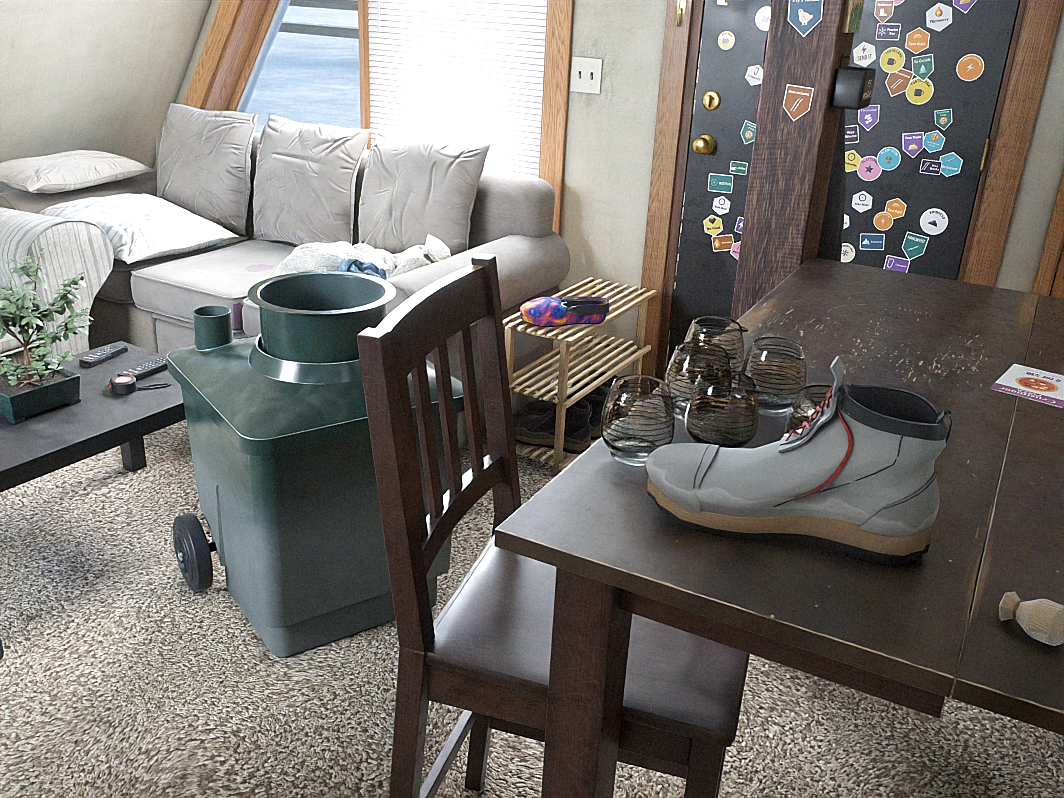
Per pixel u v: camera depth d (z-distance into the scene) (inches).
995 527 42.60
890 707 85.37
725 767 77.90
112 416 95.26
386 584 90.03
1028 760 80.18
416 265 120.32
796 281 77.14
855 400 39.35
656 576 37.87
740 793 75.46
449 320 55.08
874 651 34.18
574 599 42.34
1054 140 108.67
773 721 83.05
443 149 130.26
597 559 38.79
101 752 76.30
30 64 143.72
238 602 94.00
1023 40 106.60
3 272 122.40
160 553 102.19
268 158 142.64
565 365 115.91
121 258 130.62
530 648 51.75
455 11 141.61
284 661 87.27
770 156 81.40
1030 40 106.28
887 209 119.87
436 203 129.79
